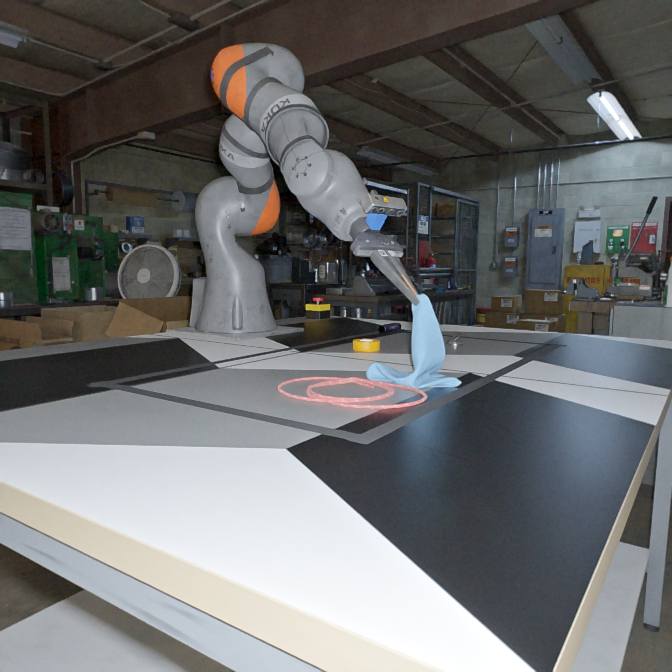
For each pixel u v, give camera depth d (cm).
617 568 160.5
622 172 830.4
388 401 86.4
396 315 636.8
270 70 127.7
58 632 129.8
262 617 35.9
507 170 923.1
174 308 405.4
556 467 58.8
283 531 44.0
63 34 428.8
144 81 476.7
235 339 152.1
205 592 38.7
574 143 862.8
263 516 46.5
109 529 44.3
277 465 58.3
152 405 82.2
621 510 49.3
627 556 167.3
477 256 961.5
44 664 119.5
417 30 336.9
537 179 898.2
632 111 765.5
